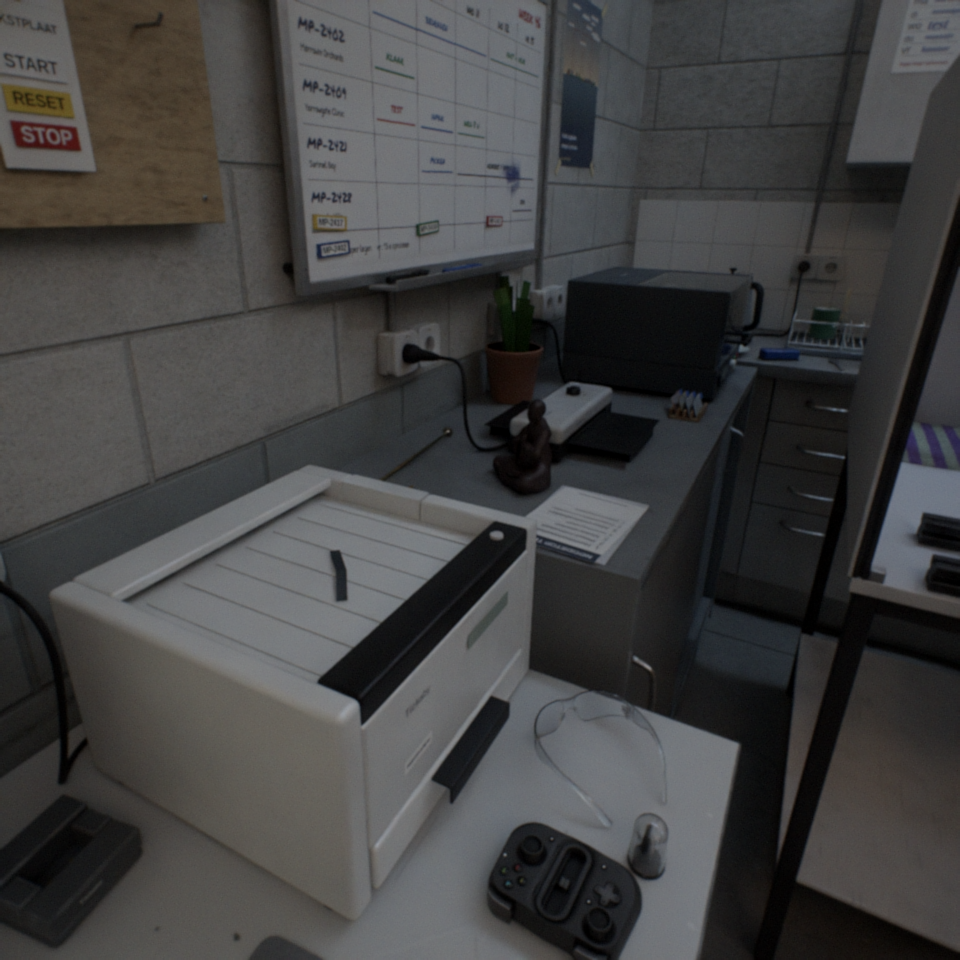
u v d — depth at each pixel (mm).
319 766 545
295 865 619
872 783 1405
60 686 641
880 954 1308
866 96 1899
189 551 749
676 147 2461
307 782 562
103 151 713
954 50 1783
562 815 726
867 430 1104
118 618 632
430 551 817
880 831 1300
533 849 644
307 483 929
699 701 1943
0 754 779
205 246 891
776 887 1200
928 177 1051
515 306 1562
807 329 2454
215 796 648
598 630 936
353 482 935
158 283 840
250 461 1040
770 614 2356
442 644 654
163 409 882
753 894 1411
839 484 1704
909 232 1152
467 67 1310
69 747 804
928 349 811
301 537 845
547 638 984
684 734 839
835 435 2014
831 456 1998
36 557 770
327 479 944
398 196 1191
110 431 821
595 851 653
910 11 1798
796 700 1631
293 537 841
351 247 1104
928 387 1578
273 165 967
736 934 1335
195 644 596
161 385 872
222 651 588
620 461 1269
